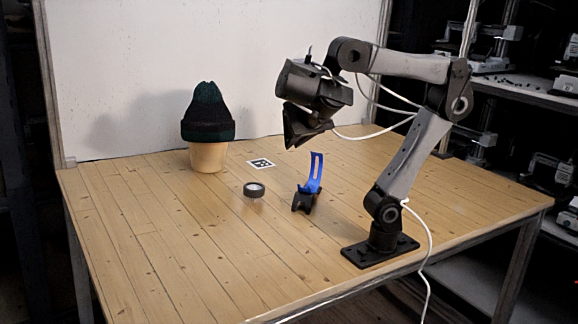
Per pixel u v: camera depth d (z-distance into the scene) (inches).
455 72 32.43
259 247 38.24
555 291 80.15
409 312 78.45
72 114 50.26
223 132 49.02
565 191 65.79
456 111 33.78
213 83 50.35
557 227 63.23
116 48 50.06
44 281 62.19
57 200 59.20
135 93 53.03
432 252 40.55
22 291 69.09
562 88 59.85
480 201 50.17
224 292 32.38
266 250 37.88
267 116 65.26
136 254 35.98
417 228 43.32
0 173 61.86
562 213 62.75
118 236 38.25
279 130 67.50
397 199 35.80
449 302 81.80
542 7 85.24
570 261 88.15
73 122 50.63
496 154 81.30
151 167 52.50
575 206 62.77
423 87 112.03
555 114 86.29
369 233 38.66
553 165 68.61
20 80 73.90
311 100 30.85
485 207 48.80
